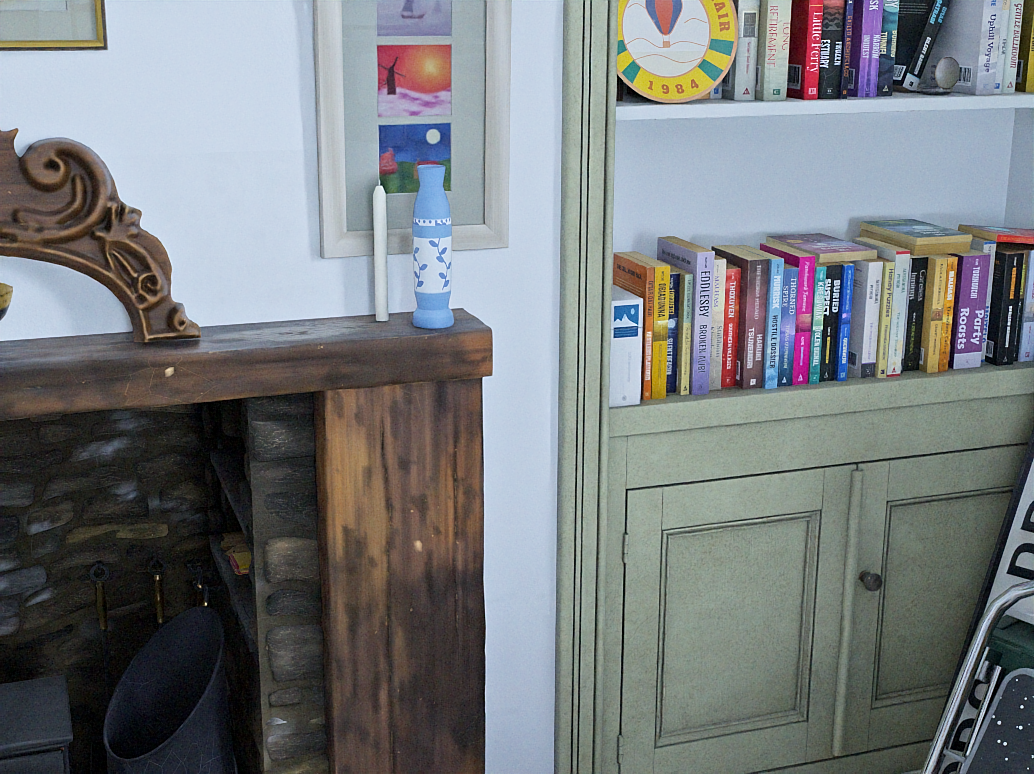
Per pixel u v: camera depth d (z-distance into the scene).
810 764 2.615
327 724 2.181
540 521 2.292
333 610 2.076
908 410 2.481
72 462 2.574
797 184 2.624
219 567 2.525
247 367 1.928
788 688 2.570
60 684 2.355
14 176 1.863
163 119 1.943
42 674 2.659
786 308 2.375
